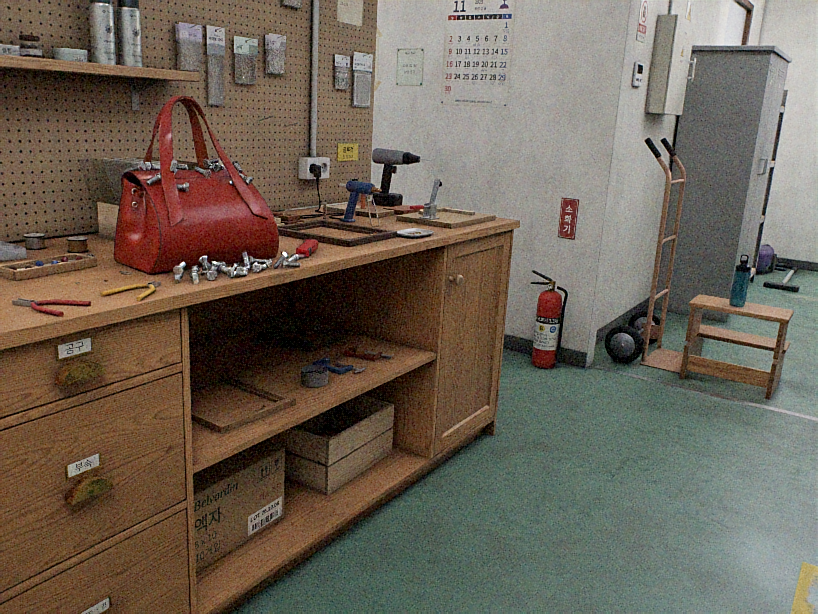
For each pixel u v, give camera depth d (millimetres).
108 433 1339
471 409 2666
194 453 1594
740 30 6023
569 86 3476
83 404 1284
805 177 6549
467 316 2495
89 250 1735
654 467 2668
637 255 4500
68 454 1276
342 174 2815
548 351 3634
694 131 4600
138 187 1602
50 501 1264
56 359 1222
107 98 1927
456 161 3897
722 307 3441
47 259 1553
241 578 1781
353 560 2023
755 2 6095
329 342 2373
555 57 3486
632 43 3363
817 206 6540
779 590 1988
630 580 1999
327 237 1991
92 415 1303
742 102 4416
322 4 2543
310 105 2590
